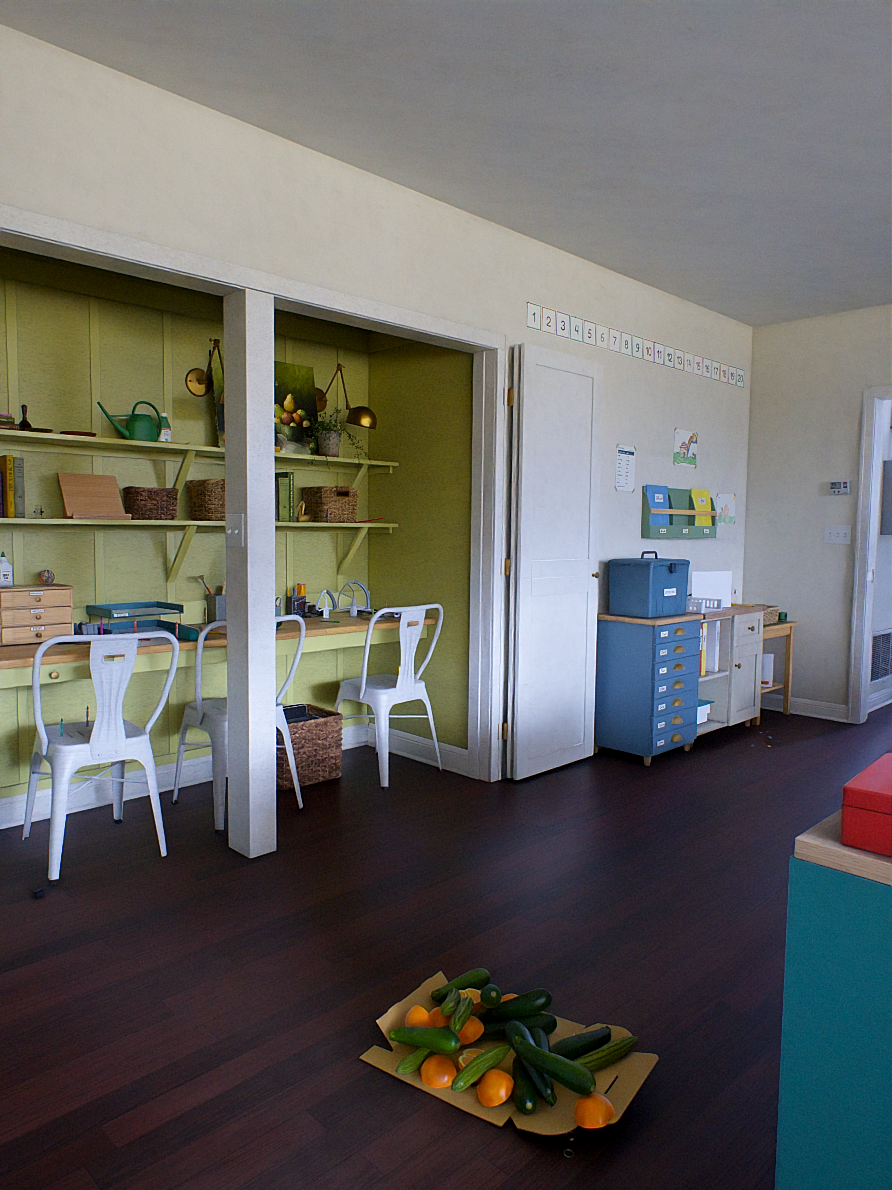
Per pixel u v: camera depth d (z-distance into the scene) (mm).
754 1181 1530
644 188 3300
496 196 3397
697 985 2185
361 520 4460
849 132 2818
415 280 3384
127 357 3502
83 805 3475
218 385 3755
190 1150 1590
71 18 2229
